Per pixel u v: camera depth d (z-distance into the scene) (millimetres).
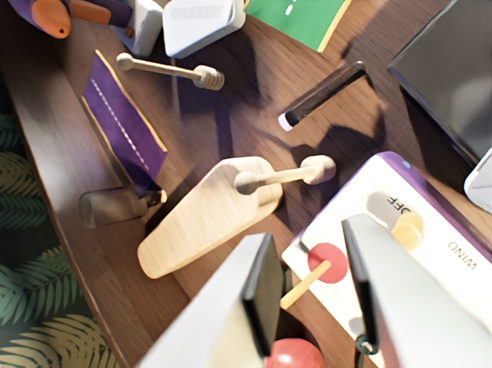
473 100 119
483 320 130
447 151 180
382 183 154
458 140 126
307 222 249
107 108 416
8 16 522
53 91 457
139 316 301
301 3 223
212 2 258
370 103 206
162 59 335
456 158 177
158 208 370
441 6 169
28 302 274
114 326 278
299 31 227
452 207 162
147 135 360
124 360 261
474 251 130
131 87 378
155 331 300
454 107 124
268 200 237
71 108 457
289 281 259
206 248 270
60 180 356
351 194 165
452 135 127
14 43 478
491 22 111
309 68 231
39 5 206
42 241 326
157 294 333
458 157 176
